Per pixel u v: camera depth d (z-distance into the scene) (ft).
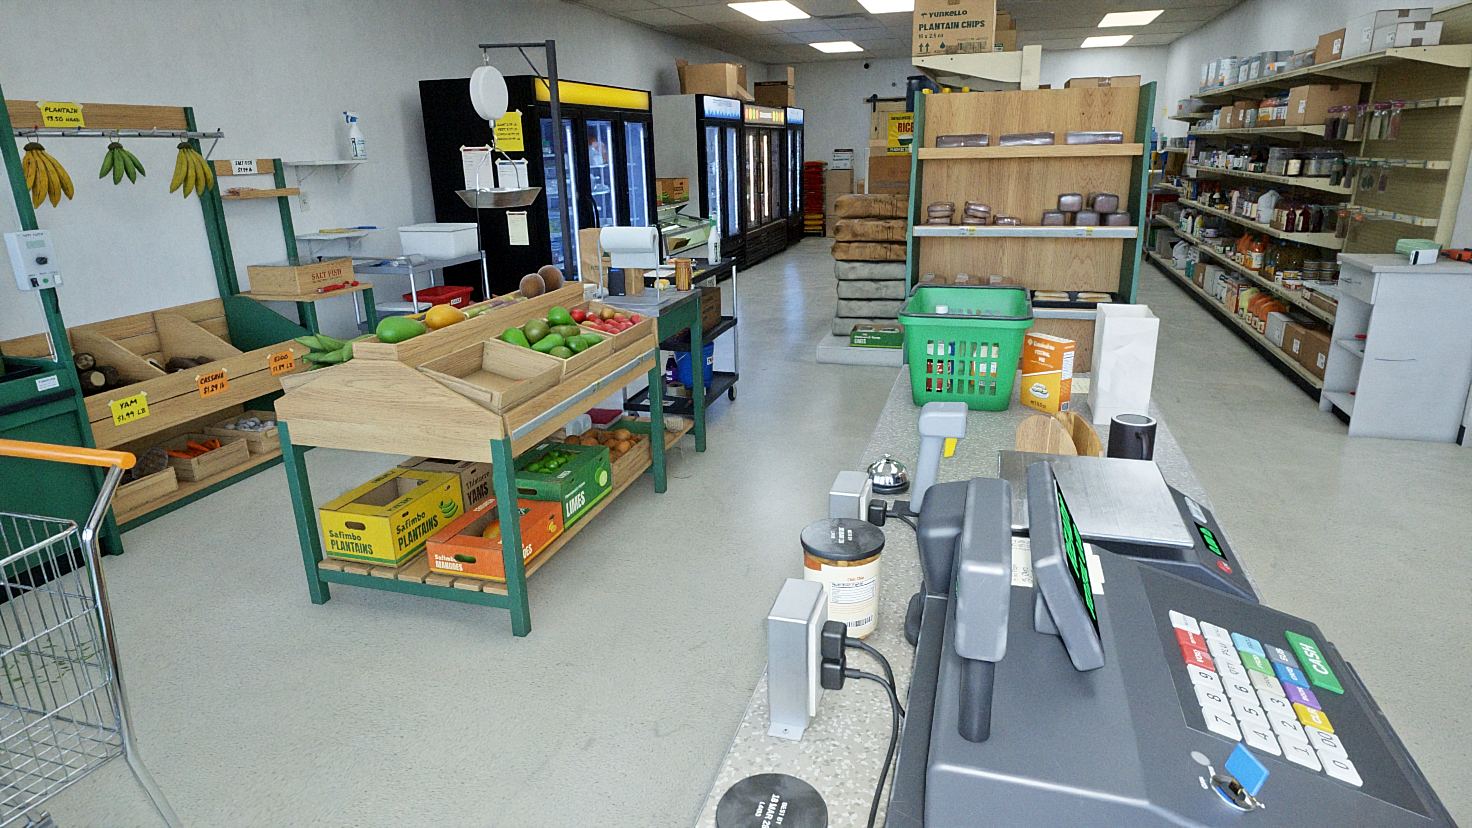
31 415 9.855
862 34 34.830
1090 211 10.660
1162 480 4.147
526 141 17.858
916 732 2.420
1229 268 24.158
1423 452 13.407
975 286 7.396
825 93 46.514
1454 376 13.497
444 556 9.040
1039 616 2.353
